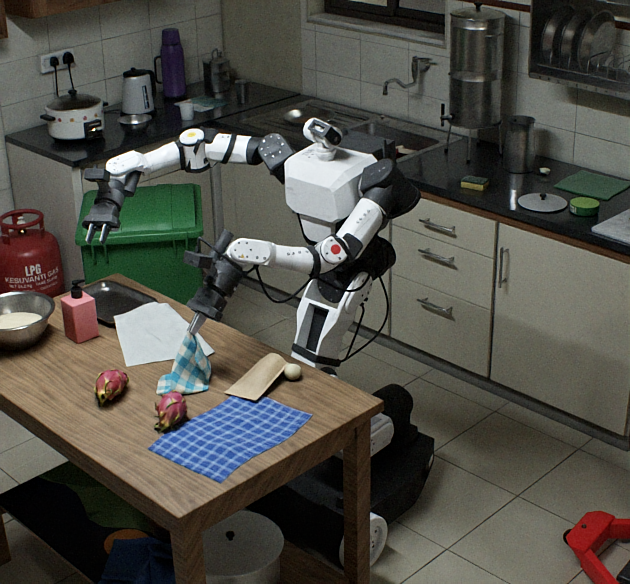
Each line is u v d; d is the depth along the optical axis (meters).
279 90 5.569
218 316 2.922
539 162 4.488
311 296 3.475
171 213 4.215
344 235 3.029
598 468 3.989
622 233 3.772
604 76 4.143
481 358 4.421
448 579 3.470
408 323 4.664
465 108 4.411
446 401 4.452
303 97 5.439
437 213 4.331
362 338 4.957
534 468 4.007
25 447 4.218
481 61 4.309
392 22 5.045
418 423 4.310
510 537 3.651
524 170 4.367
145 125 4.945
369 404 2.870
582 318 3.979
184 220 4.196
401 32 4.898
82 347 3.191
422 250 4.403
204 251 5.430
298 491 3.610
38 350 3.180
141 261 4.212
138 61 5.456
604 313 3.898
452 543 3.635
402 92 5.006
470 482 3.944
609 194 4.130
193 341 2.947
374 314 4.801
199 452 2.687
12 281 4.764
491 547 3.607
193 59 5.705
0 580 3.505
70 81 5.204
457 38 4.314
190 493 2.536
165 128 5.037
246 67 5.746
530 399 4.348
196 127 5.090
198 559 2.583
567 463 4.027
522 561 3.535
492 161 4.509
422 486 3.842
